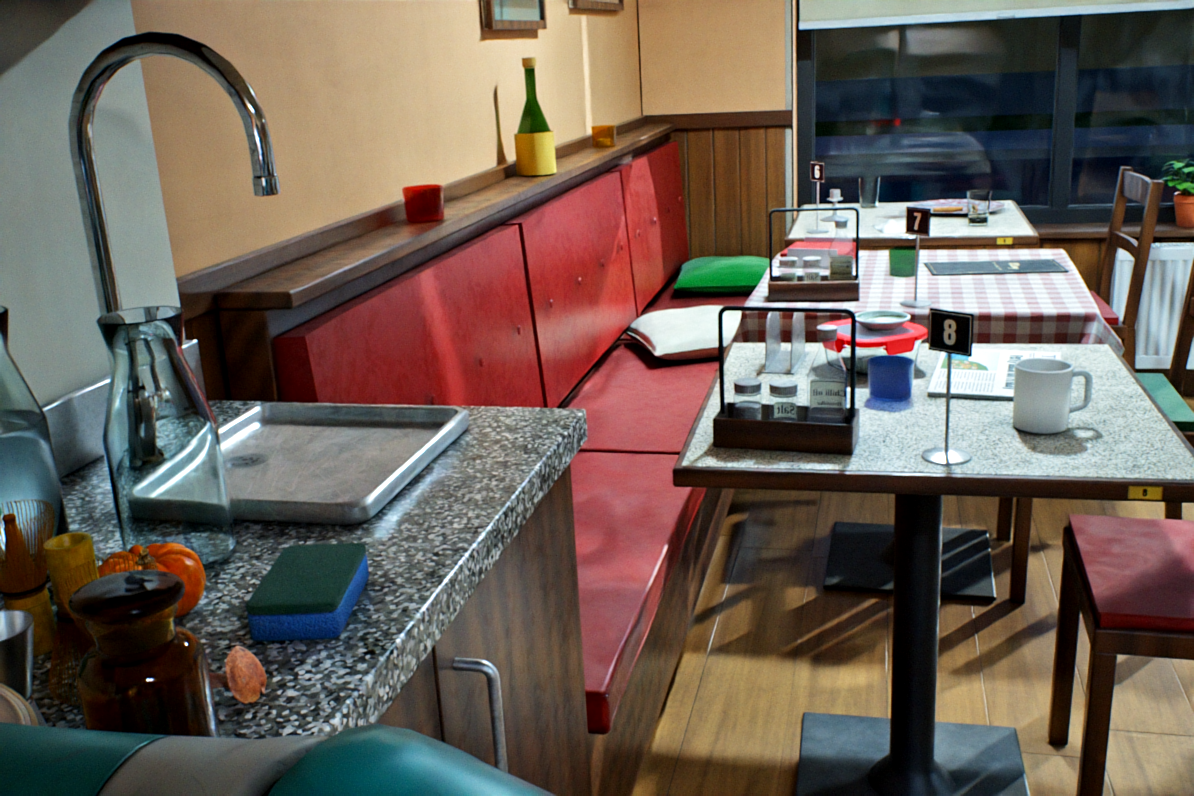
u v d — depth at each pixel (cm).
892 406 182.0
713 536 285.1
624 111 399.2
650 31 417.2
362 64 200.3
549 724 131.1
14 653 70.5
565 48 325.3
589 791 150.0
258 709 76.7
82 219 118.8
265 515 107.3
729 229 431.5
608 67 375.4
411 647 86.9
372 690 80.3
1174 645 169.4
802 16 400.2
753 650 256.1
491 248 227.1
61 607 77.8
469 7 250.6
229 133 160.3
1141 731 219.6
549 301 261.2
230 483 117.5
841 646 255.7
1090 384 167.7
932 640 195.1
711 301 390.7
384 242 186.1
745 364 209.7
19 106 117.0
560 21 319.8
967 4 387.1
